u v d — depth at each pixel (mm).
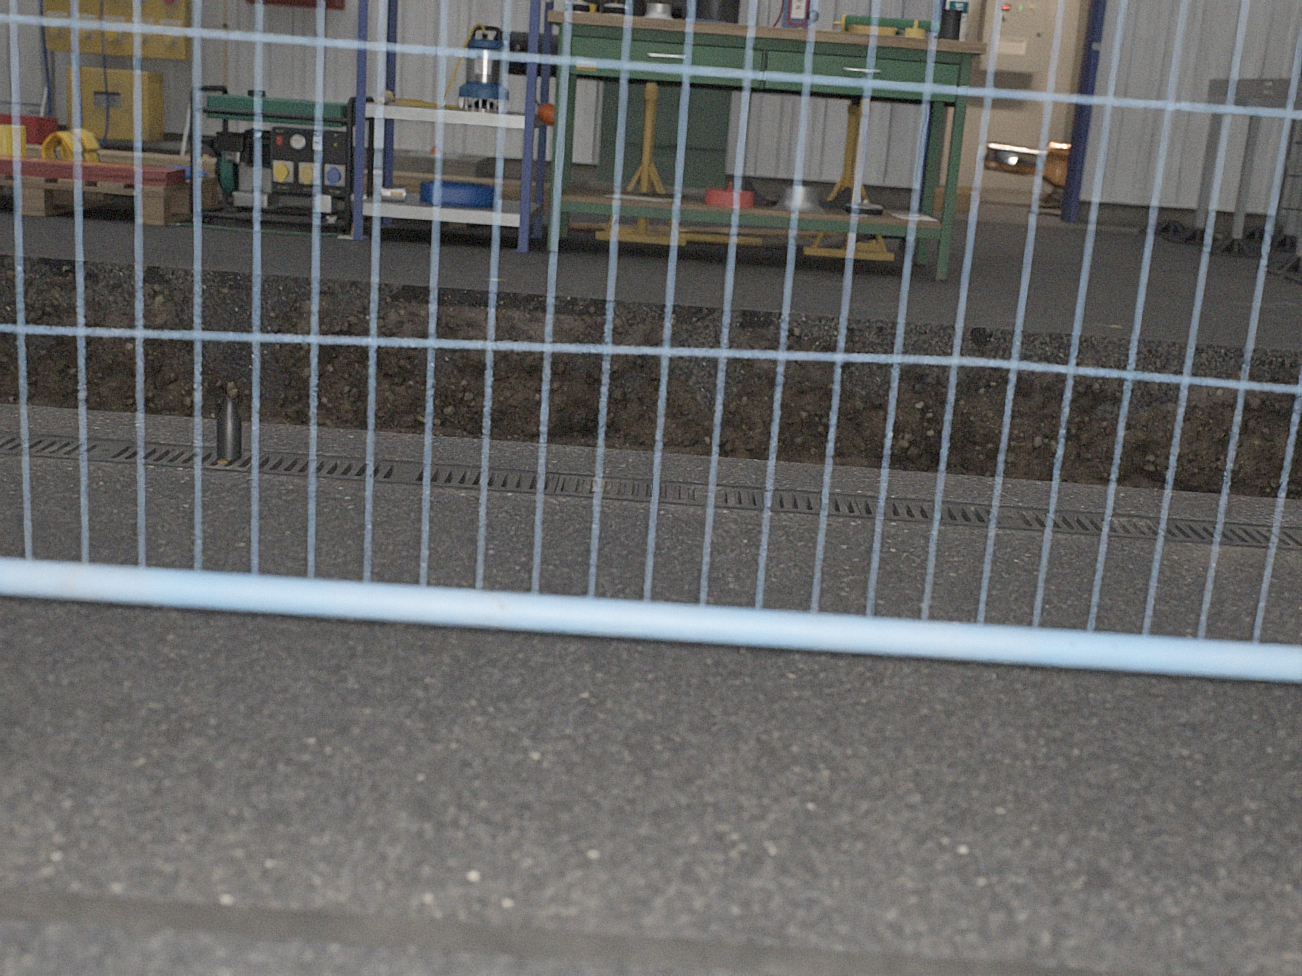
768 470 2818
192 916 1228
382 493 2479
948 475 2882
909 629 1462
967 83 5800
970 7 12914
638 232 6643
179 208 6230
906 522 2538
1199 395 4874
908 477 2843
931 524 2538
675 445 4904
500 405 4905
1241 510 2783
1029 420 4882
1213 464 4863
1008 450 4880
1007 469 4877
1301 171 8727
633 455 2855
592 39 5774
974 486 2813
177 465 2557
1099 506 2736
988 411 4861
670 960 1216
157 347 4891
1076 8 12901
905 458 4893
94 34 9196
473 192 6084
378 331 4879
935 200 9918
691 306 4848
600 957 1213
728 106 9267
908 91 5801
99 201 6492
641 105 9274
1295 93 7651
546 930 1246
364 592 1452
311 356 4895
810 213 5975
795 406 4866
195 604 1454
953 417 4878
